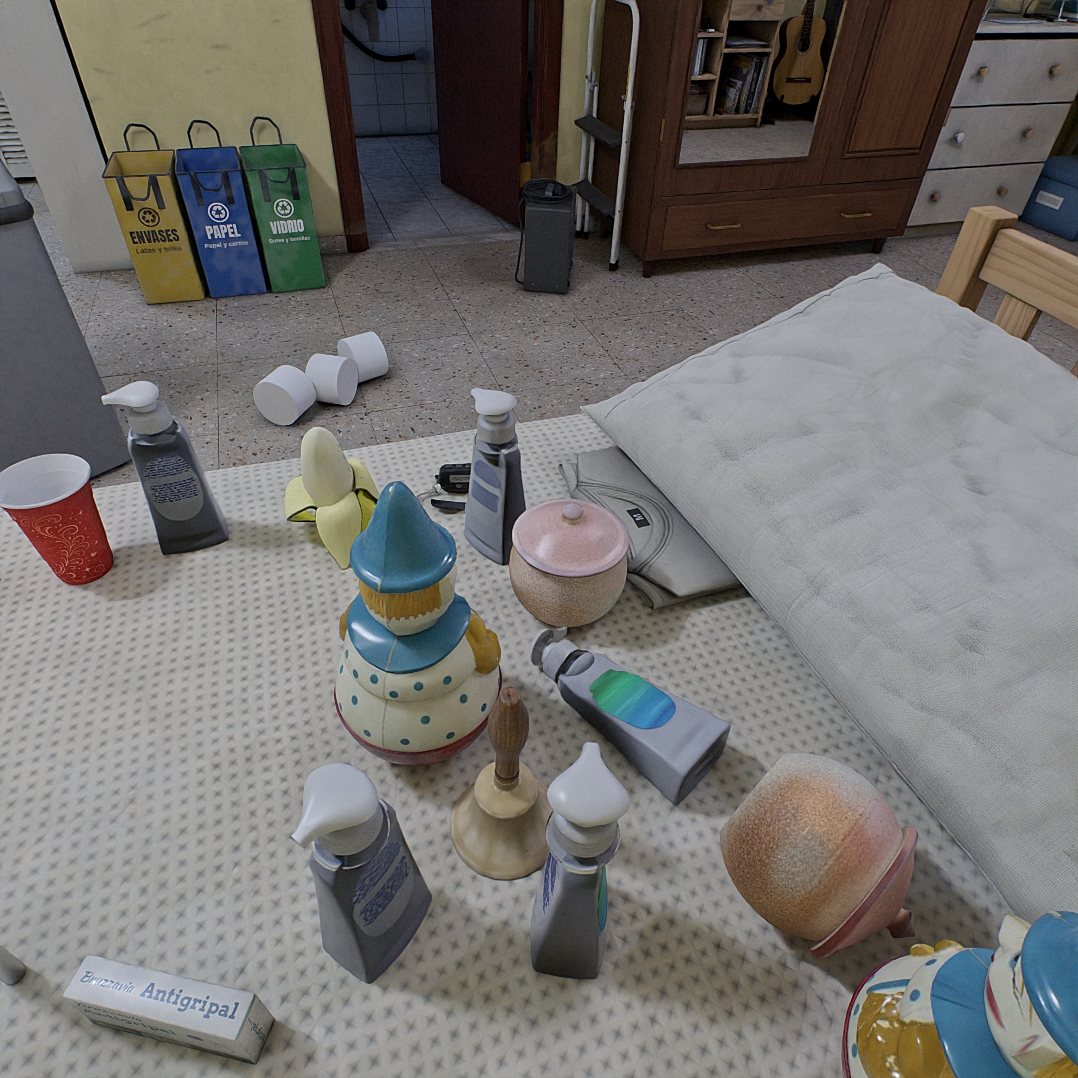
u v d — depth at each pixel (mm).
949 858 526
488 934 477
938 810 487
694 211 2657
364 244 2929
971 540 555
